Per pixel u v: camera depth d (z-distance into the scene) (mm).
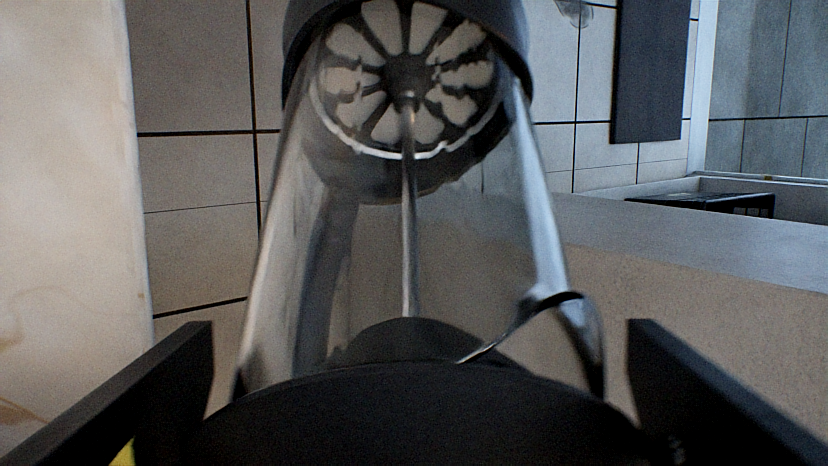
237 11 1209
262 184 1292
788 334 666
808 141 2953
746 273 716
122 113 279
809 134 2949
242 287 1298
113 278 286
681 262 768
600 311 851
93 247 279
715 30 2290
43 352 273
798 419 669
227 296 1280
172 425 97
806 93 2862
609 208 1180
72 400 283
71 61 264
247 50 1232
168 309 1210
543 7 1727
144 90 1127
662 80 2121
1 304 261
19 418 271
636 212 1133
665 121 2159
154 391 90
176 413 98
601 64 1920
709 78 2309
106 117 275
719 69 2358
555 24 1767
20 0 250
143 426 86
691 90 2258
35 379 273
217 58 1198
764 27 2526
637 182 2133
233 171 1250
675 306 764
